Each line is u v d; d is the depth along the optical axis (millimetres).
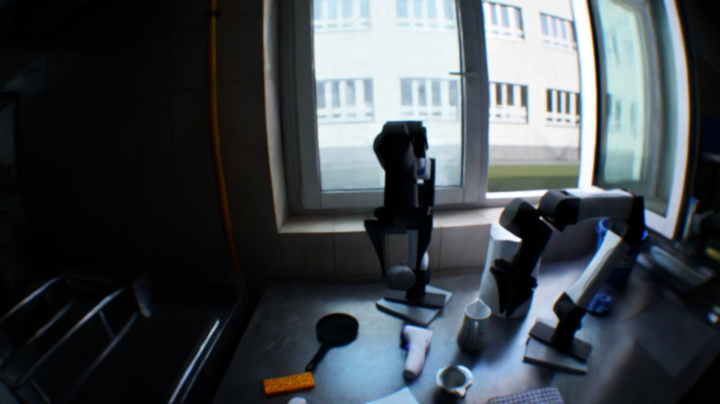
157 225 1080
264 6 868
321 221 1197
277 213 1088
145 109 949
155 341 582
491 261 777
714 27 656
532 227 482
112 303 703
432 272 1130
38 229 1106
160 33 869
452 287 950
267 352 671
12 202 1057
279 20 1055
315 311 860
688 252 752
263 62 921
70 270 747
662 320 487
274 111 1071
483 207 1270
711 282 485
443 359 626
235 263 1049
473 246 1102
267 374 592
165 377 471
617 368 421
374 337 734
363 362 641
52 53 827
